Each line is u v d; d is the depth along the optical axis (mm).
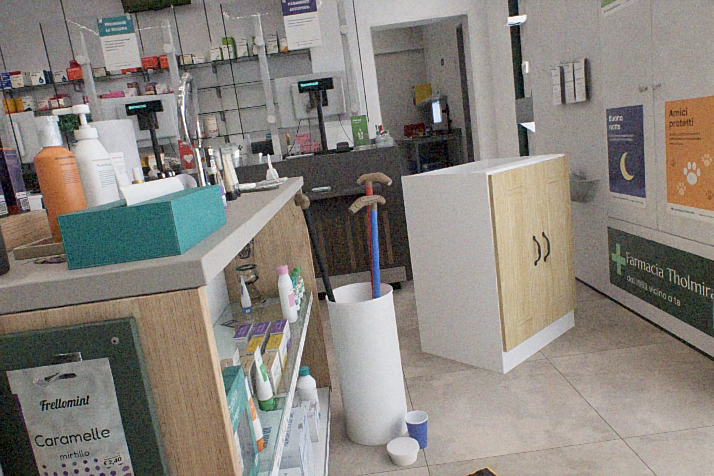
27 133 3439
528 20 3338
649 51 2112
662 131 2099
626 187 2428
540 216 2193
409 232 2320
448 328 2275
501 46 5021
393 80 9354
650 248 2295
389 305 1701
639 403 1774
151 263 545
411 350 2457
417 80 9367
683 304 2111
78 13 5211
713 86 1780
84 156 814
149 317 545
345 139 4575
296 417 1366
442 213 2156
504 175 2001
